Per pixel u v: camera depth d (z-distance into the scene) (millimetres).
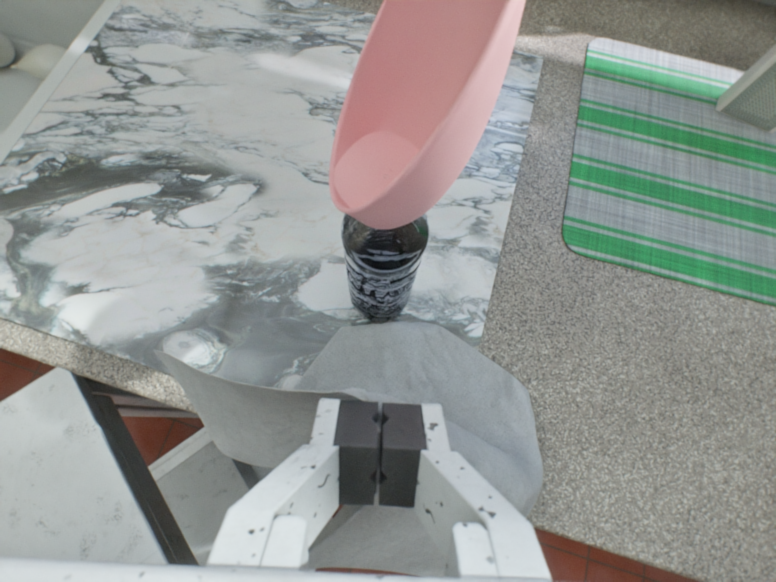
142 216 344
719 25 444
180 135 373
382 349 306
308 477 74
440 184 118
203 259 333
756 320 332
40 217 342
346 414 92
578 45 428
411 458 84
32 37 798
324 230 345
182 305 320
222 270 330
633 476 291
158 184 355
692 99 406
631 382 313
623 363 317
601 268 344
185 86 391
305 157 368
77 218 342
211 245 337
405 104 162
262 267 332
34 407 401
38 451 388
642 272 343
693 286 341
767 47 435
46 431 395
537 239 351
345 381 303
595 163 377
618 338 324
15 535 365
